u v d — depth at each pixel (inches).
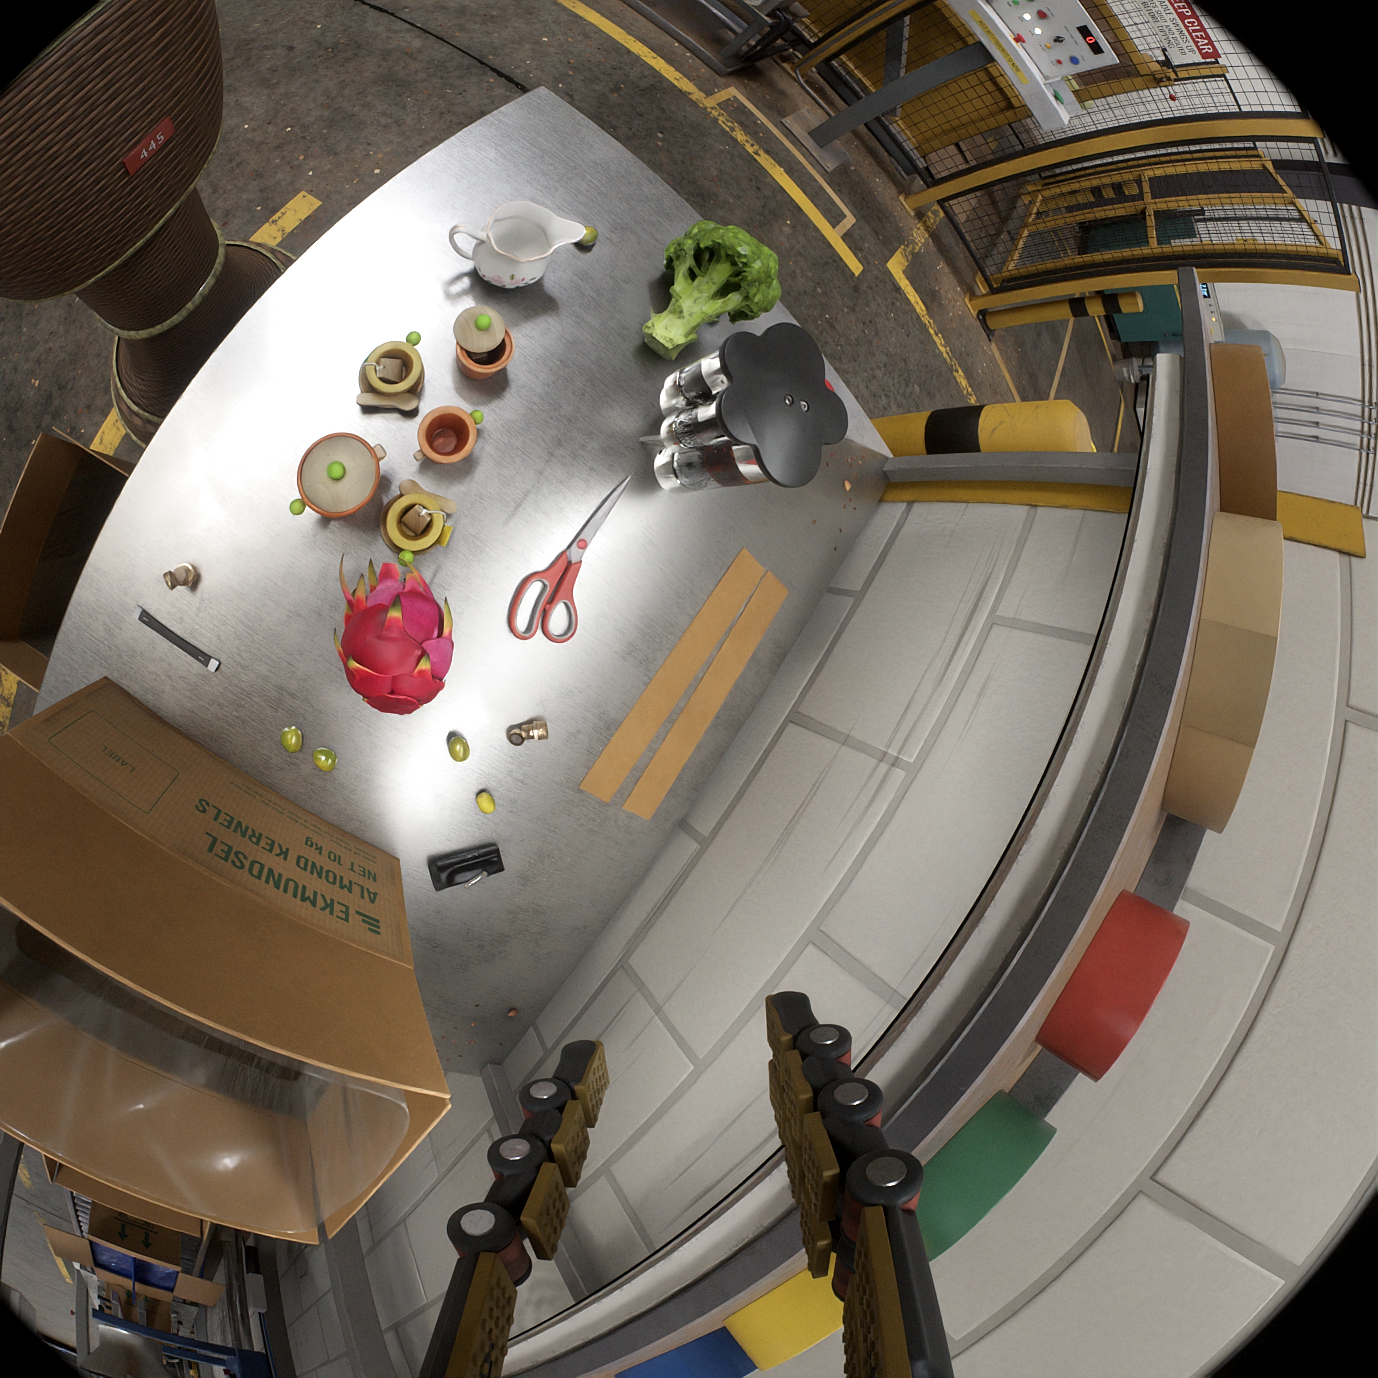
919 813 19.17
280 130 23.80
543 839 24.44
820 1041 4.42
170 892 9.36
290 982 10.24
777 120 46.64
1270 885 7.39
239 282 21.67
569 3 27.93
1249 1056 5.43
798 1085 3.85
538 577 20.83
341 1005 10.88
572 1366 5.23
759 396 13.66
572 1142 4.06
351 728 19.16
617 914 28.87
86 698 11.58
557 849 24.93
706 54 37.13
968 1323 5.98
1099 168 54.55
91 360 24.02
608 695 24.12
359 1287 16.71
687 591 24.62
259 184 25.97
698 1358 6.42
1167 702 5.95
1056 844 6.85
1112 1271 4.29
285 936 11.77
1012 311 69.15
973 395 78.22
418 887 22.05
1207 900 9.11
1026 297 62.22
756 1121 16.33
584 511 21.40
